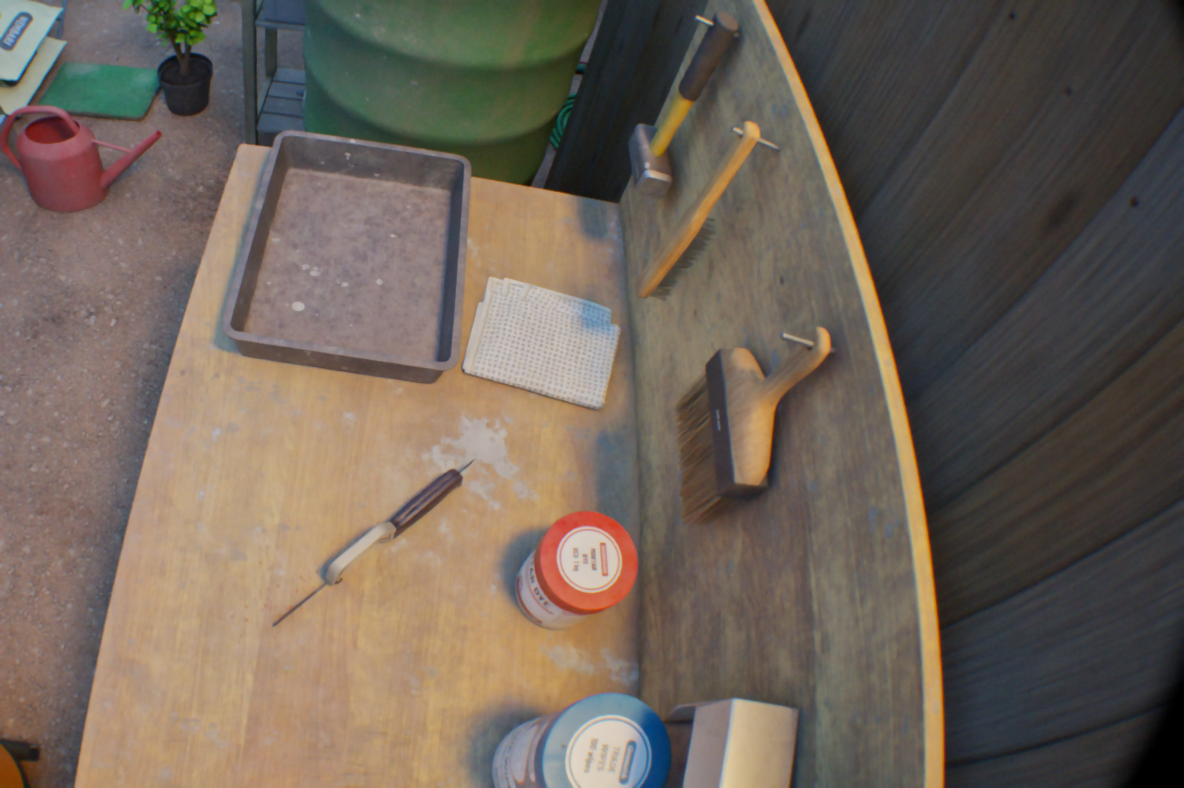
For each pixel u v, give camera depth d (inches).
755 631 23.71
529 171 61.21
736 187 31.17
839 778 16.42
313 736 30.37
